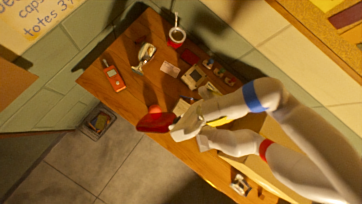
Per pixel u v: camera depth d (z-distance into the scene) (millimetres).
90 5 636
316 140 289
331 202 330
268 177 687
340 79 628
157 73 893
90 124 1536
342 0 435
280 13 547
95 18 713
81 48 769
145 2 956
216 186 858
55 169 1419
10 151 1368
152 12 953
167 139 842
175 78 913
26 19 458
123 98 827
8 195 1313
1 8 388
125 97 831
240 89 402
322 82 685
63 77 801
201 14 779
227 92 976
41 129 961
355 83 606
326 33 519
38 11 472
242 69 920
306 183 350
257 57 786
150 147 1636
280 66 747
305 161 373
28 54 543
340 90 665
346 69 565
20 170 1361
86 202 1429
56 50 640
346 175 255
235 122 935
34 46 542
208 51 972
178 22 923
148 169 1595
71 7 565
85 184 1451
